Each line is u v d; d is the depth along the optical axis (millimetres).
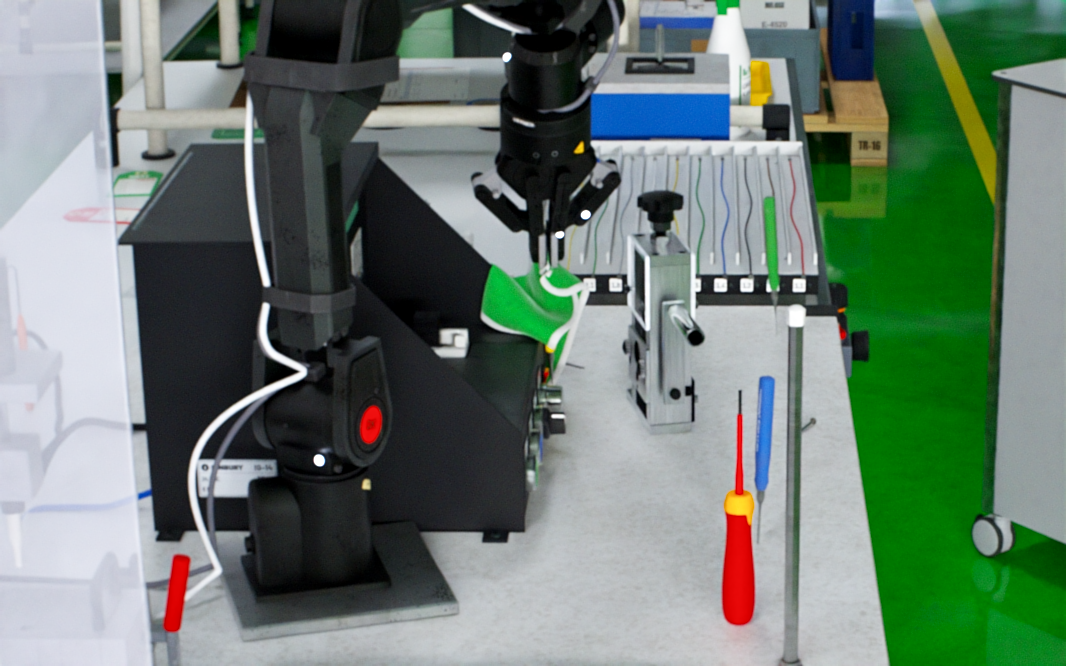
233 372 1908
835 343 2389
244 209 1946
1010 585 4417
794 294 2523
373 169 2146
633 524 1979
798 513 1701
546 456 2112
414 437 1931
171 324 1893
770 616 1824
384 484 1945
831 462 2105
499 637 1787
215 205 1957
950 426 5143
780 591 1865
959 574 4459
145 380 1909
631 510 2006
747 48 3410
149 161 3319
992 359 4386
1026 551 4556
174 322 1893
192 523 1954
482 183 2088
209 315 1891
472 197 3150
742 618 1804
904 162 7086
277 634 1779
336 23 1704
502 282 2168
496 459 1938
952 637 4220
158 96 3301
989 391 4411
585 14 1994
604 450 2126
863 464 4944
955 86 7975
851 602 1848
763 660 1757
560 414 2077
